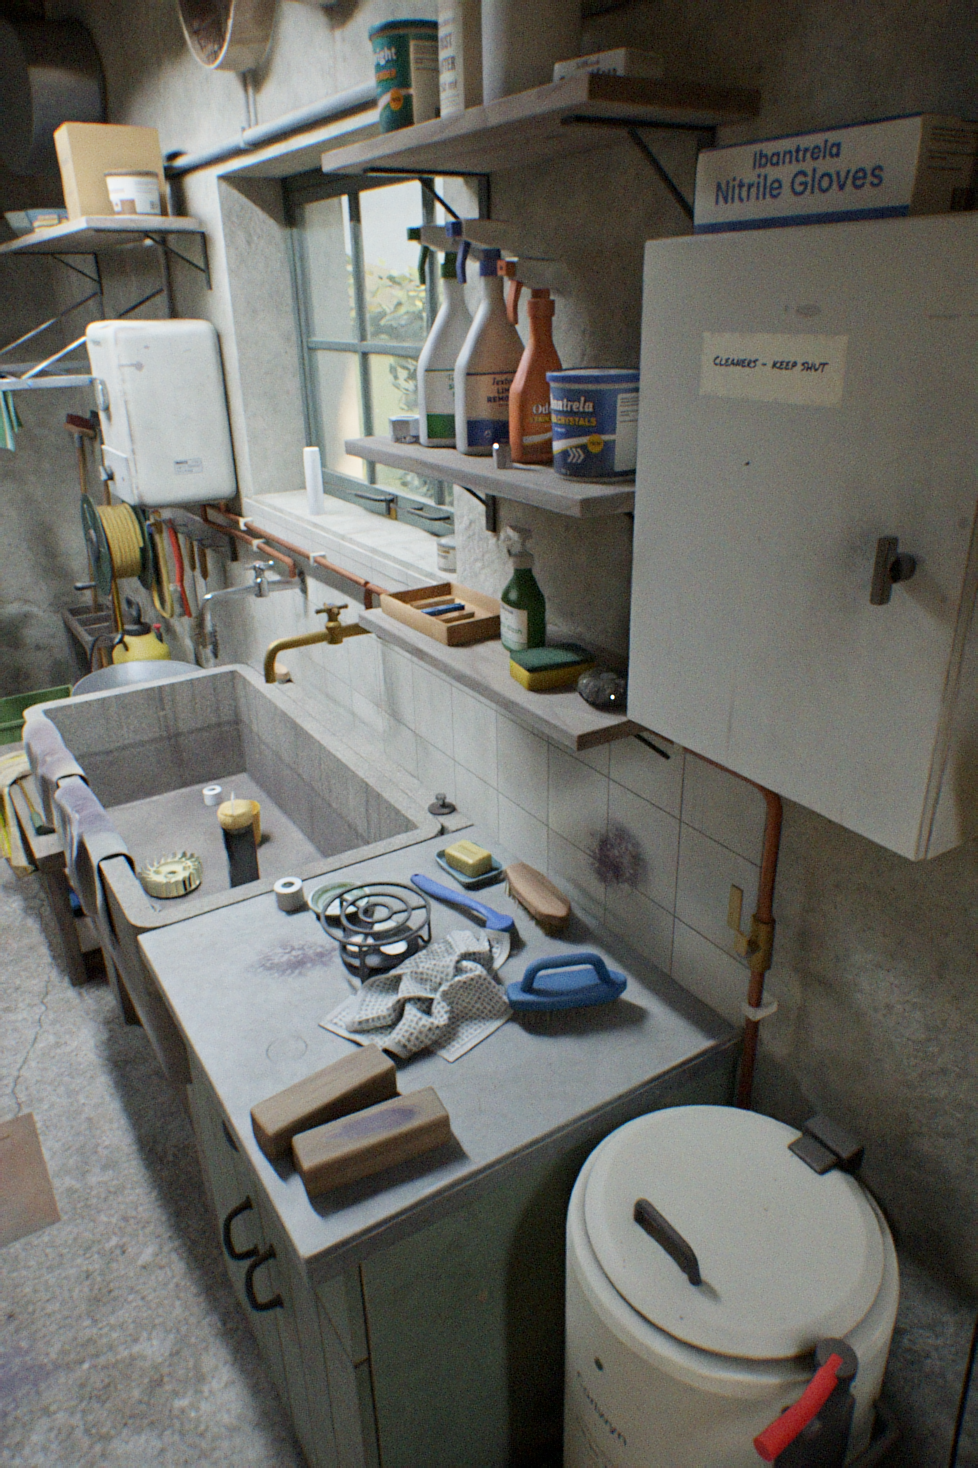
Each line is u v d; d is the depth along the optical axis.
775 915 1.191
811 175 0.750
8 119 2.988
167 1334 1.820
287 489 2.492
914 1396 1.180
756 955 1.174
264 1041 1.286
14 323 3.854
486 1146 1.119
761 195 0.790
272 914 1.551
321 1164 1.048
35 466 4.058
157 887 2.114
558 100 0.877
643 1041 1.270
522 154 1.162
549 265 1.116
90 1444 1.649
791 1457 0.861
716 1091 1.295
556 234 1.243
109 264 3.099
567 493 1.006
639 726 1.135
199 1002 1.360
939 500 0.682
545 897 1.497
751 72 0.946
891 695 0.753
